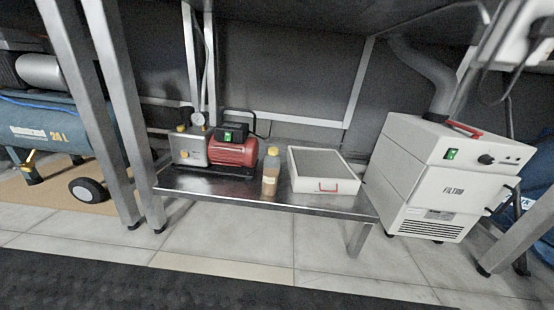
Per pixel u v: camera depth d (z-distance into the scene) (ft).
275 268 1.826
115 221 2.103
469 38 2.170
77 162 2.953
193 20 2.598
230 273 1.735
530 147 1.622
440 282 1.889
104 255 1.753
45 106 1.872
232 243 2.021
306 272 1.825
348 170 2.153
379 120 3.295
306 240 2.166
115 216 2.162
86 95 1.352
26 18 2.399
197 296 1.529
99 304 1.412
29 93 2.004
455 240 2.164
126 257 1.759
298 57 2.929
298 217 2.485
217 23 2.793
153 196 1.792
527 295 1.869
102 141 1.519
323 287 1.717
